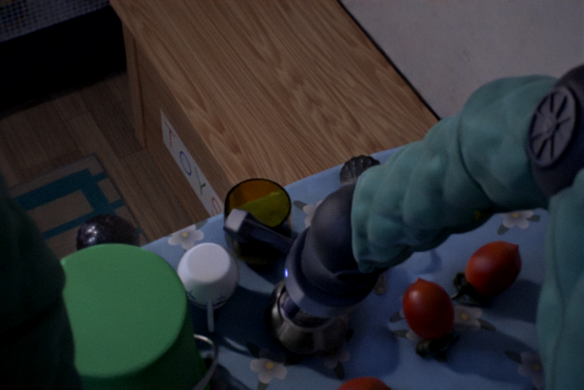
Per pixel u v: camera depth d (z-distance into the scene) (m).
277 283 1.270
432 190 0.702
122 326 0.996
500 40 1.801
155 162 2.497
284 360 1.207
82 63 2.719
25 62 2.437
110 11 2.457
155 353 0.980
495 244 1.238
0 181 0.496
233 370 1.197
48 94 2.649
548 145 0.544
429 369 1.207
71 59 2.503
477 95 0.656
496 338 1.235
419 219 0.730
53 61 2.479
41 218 2.413
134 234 1.210
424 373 1.204
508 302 1.266
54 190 2.463
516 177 0.599
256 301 1.253
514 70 1.798
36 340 0.509
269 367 1.201
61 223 2.407
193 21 2.197
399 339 1.229
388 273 1.284
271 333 1.207
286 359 1.208
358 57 2.151
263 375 1.195
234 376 1.192
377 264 0.842
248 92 2.081
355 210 0.800
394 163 0.755
